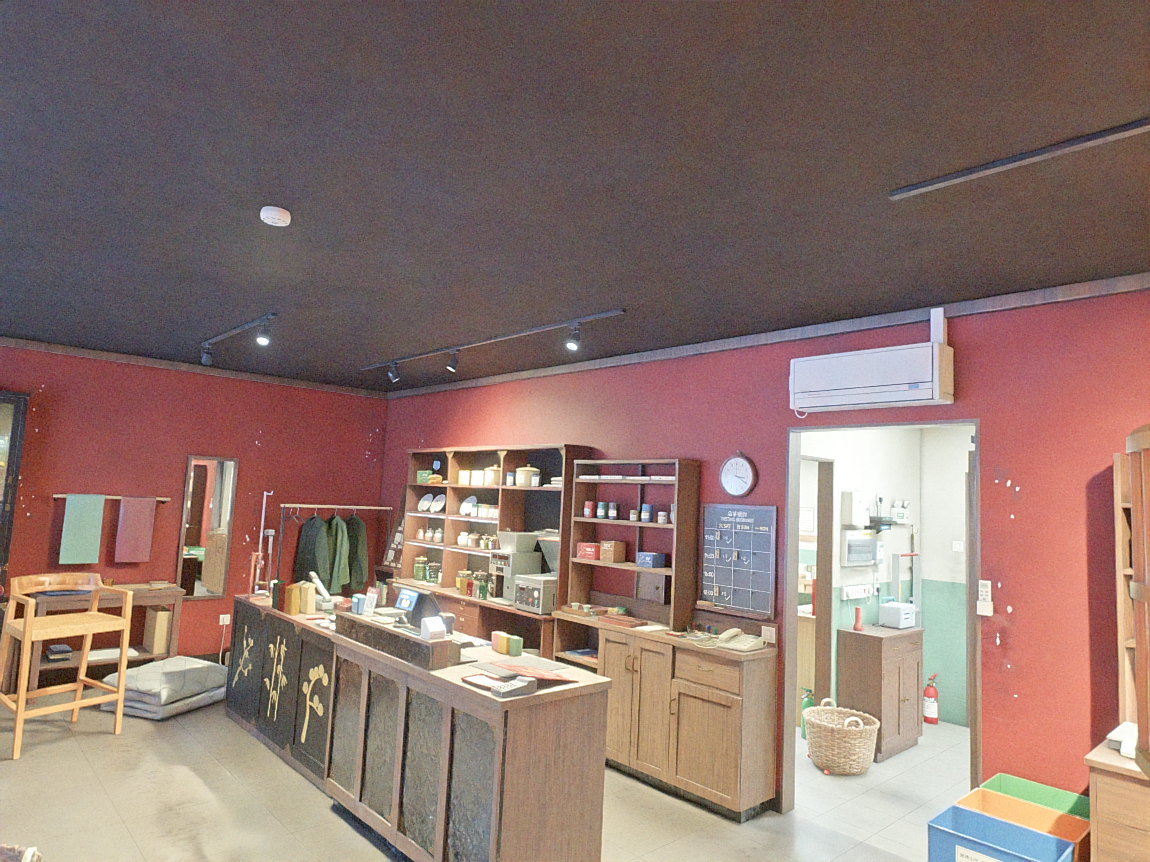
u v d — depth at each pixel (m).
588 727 3.102
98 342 5.699
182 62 1.819
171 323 4.876
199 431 6.590
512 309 4.083
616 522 4.844
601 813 3.134
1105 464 3.062
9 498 5.410
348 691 3.772
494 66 1.773
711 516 4.525
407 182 2.465
